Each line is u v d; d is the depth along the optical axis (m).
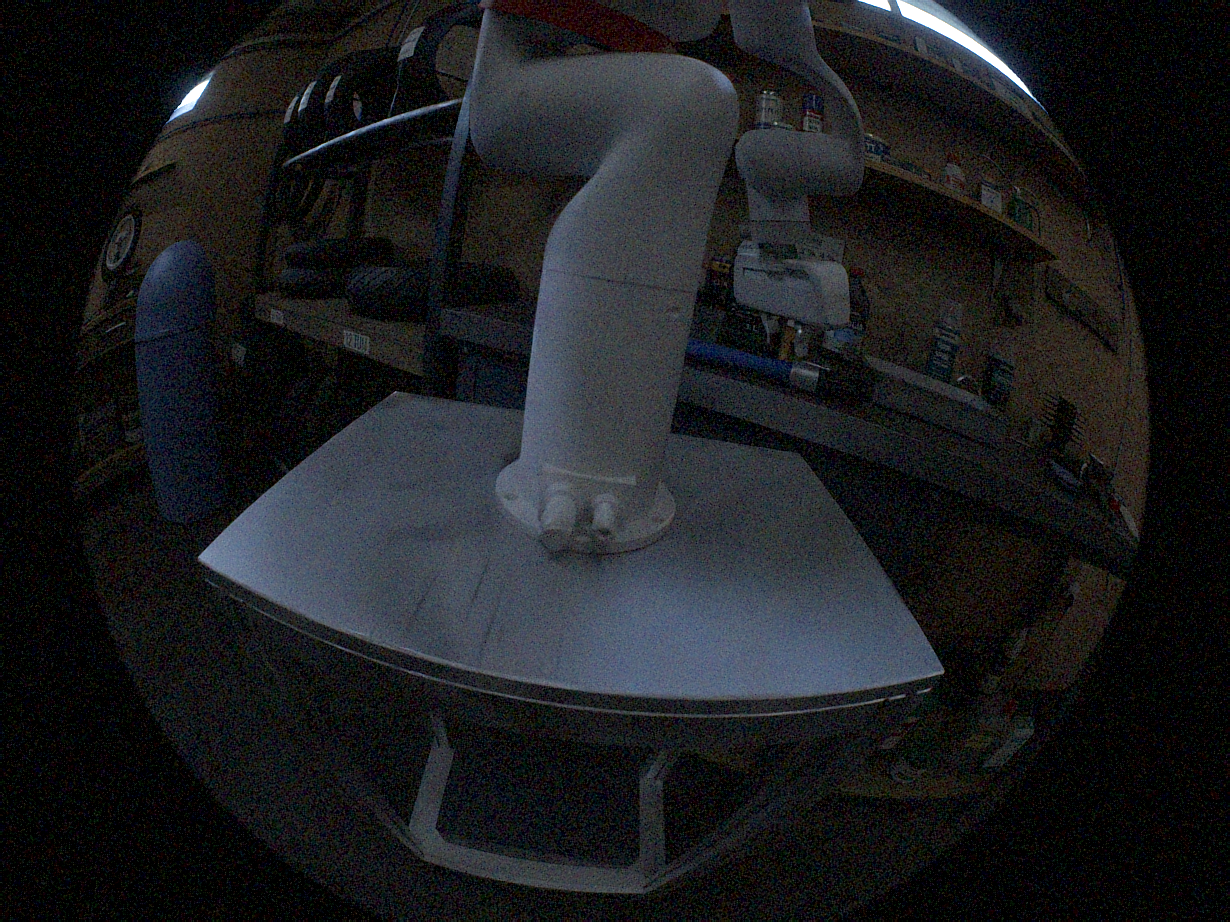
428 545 0.259
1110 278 0.438
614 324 0.249
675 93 0.196
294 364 1.736
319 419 1.096
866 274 0.900
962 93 0.499
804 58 0.286
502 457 0.384
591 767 0.631
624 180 0.221
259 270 1.256
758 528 0.338
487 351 0.695
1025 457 0.478
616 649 0.210
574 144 0.235
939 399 0.490
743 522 0.344
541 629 0.215
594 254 0.238
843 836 0.590
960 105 0.564
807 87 0.807
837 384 0.493
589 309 0.249
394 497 0.298
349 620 0.187
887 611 0.250
